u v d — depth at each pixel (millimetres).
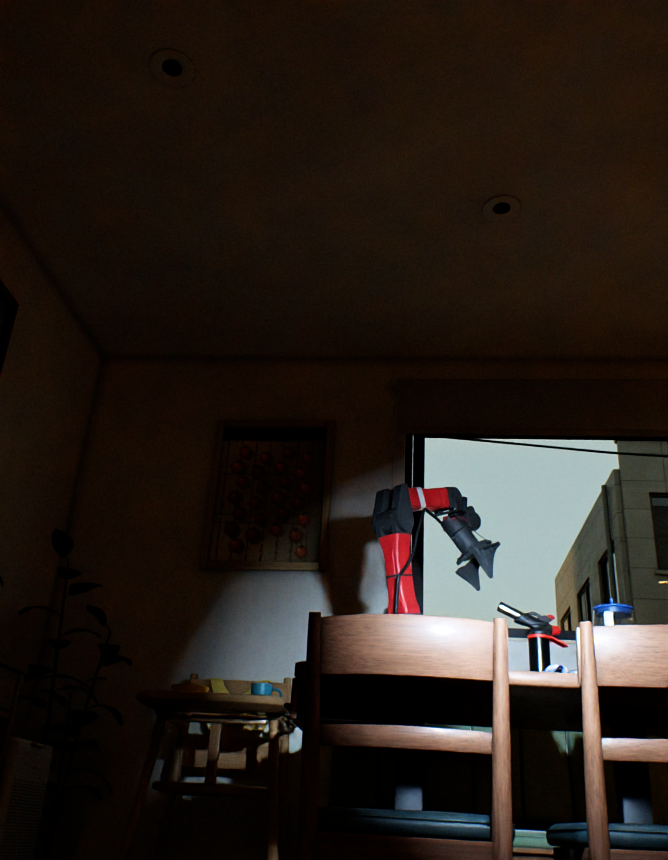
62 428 3194
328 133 2375
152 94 2288
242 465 3295
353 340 3342
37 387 2987
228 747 2738
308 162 2480
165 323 3311
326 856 1506
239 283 3039
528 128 2321
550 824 2536
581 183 2500
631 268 2847
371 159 2455
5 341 2711
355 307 3133
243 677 2950
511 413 3232
